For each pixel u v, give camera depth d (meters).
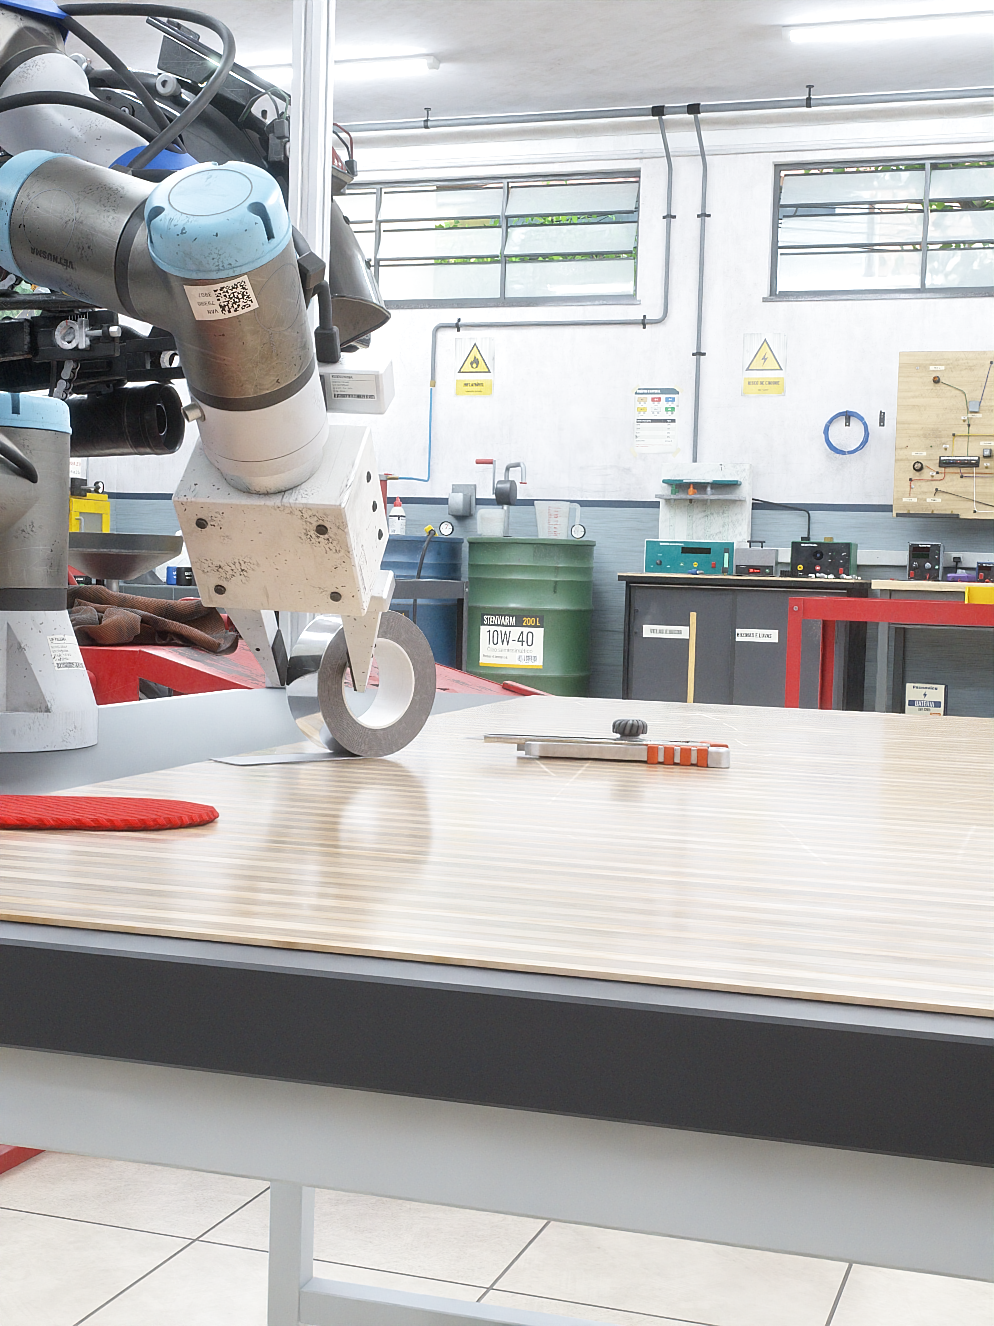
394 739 1.029
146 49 7.370
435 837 0.724
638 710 1.446
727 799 0.878
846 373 7.874
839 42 6.994
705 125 8.009
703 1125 0.459
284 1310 1.657
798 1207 0.462
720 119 7.973
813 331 7.913
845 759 1.095
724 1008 0.460
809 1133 0.451
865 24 6.728
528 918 0.560
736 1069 0.456
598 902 0.591
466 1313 1.608
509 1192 0.486
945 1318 2.157
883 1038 0.444
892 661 7.860
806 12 6.637
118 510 9.074
